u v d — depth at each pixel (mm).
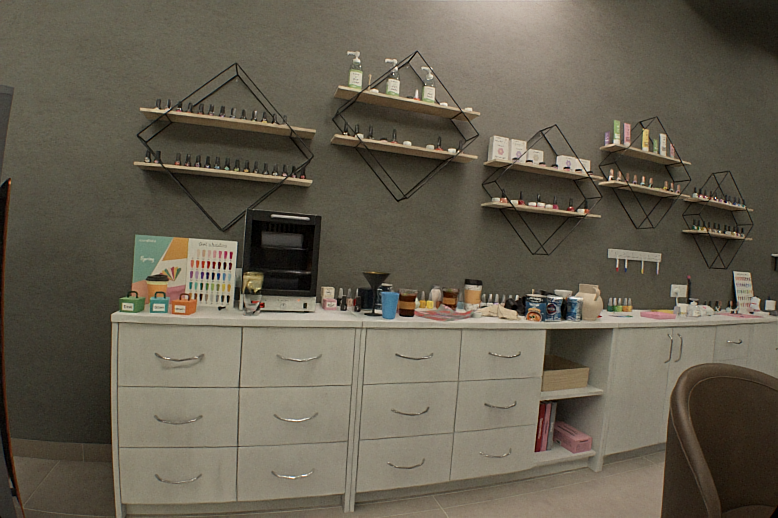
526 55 2184
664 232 2533
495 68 2124
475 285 1881
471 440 1611
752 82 2894
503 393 1651
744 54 2867
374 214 1936
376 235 1940
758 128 2908
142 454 1244
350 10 1881
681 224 2587
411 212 1993
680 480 645
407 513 1477
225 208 1733
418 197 2003
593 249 2343
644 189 2338
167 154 1657
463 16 2063
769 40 3042
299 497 1464
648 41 2487
